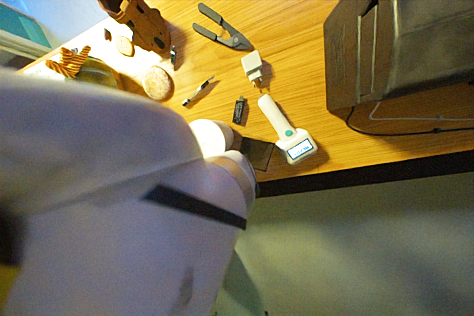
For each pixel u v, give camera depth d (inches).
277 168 13.97
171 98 13.51
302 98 11.65
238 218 2.88
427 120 10.70
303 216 56.54
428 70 5.71
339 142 12.24
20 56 47.41
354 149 12.22
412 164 43.87
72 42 13.40
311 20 9.99
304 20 10.06
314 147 11.00
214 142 8.82
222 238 2.31
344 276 62.84
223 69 11.95
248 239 65.44
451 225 47.89
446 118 10.35
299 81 11.30
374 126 11.42
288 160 11.79
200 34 11.41
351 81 8.18
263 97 11.09
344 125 11.76
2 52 44.36
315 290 68.69
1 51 43.98
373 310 66.45
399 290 60.21
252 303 80.51
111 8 9.89
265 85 11.80
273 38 10.69
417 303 60.80
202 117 13.60
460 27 5.14
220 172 3.37
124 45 12.46
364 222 52.92
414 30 5.35
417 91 6.36
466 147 10.83
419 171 44.16
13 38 43.23
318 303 71.27
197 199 1.98
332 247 58.96
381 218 51.29
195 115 13.65
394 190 47.37
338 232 56.18
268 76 11.55
